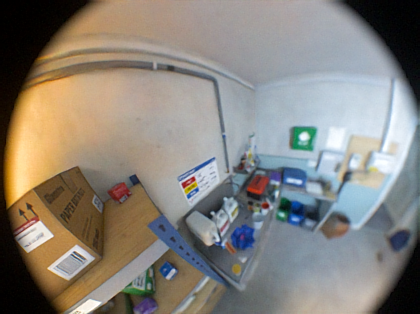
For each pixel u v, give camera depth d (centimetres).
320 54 40.2
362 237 82.1
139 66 28.6
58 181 9.9
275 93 117.3
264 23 26.1
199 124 67.6
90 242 11.4
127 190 32.3
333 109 80.6
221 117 78.2
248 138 141.8
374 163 58.4
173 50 36.1
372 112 47.7
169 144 53.8
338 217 115.2
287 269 100.7
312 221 125.6
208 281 55.0
